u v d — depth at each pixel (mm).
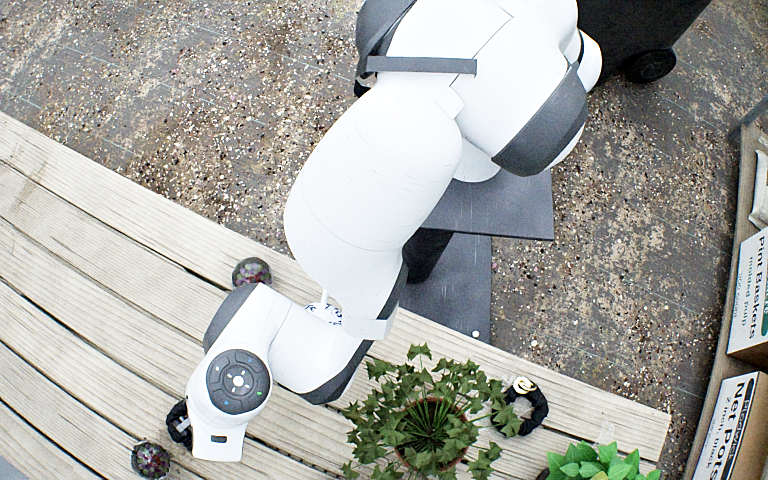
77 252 907
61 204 939
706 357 1726
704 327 1770
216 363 528
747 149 1936
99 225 931
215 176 1834
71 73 1955
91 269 898
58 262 896
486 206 1001
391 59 410
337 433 838
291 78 2009
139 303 886
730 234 1931
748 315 1534
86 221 931
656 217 1924
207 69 1999
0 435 754
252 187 1830
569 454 681
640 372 1692
